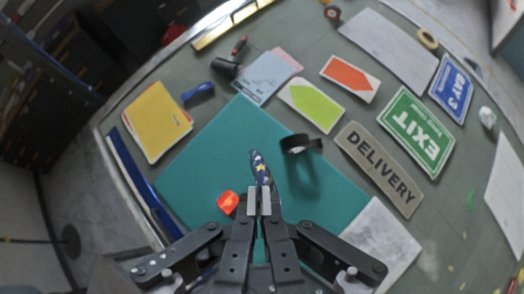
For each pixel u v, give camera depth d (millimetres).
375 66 713
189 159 691
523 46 887
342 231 534
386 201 545
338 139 621
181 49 897
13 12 944
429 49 688
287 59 768
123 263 1413
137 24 1769
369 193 566
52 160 1857
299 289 63
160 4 1785
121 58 2288
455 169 515
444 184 510
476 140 520
